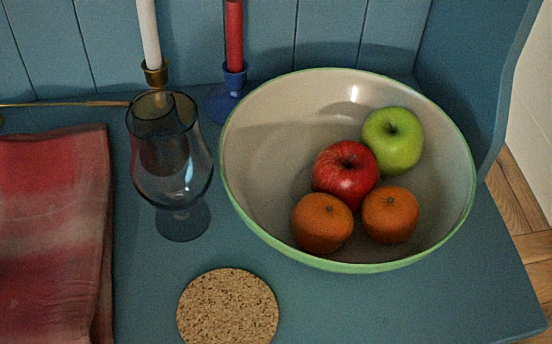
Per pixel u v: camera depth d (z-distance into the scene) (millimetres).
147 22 488
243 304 439
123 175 540
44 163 495
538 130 1620
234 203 419
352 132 578
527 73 1653
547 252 1517
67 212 466
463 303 454
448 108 593
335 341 425
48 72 583
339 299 454
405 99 549
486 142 507
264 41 611
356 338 428
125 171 544
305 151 561
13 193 482
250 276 459
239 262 476
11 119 592
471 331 434
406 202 455
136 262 467
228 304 438
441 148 520
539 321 440
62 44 554
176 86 647
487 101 496
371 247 477
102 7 526
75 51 567
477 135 526
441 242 402
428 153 536
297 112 569
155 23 497
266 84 528
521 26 416
